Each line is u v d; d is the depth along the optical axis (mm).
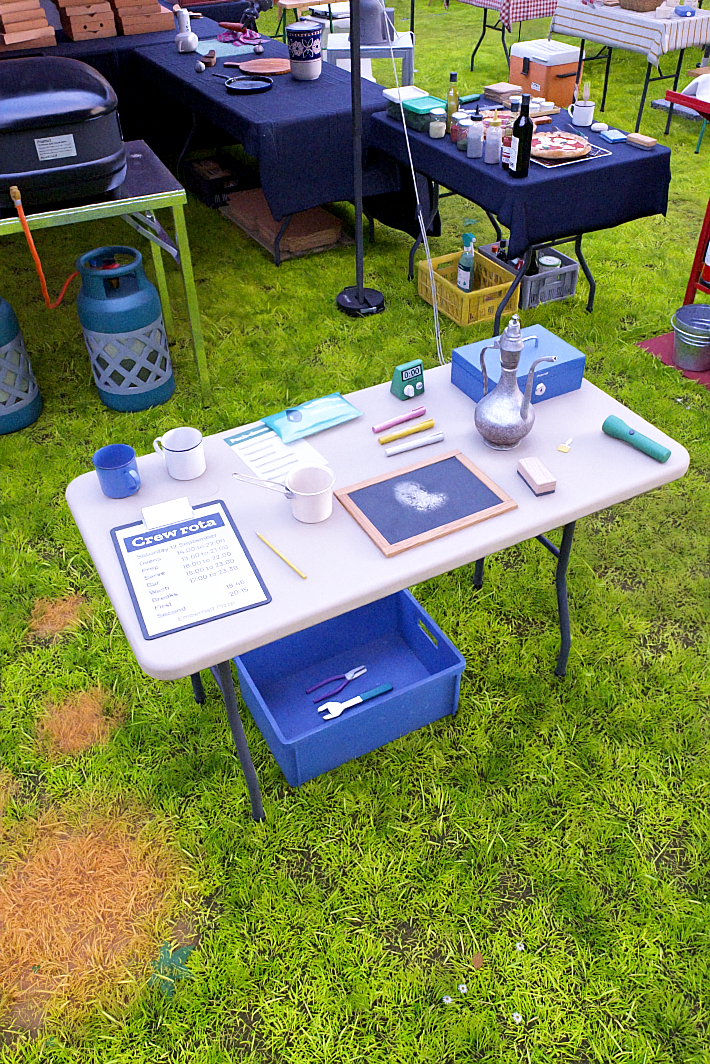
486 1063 1605
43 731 2167
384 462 1809
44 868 1901
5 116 2438
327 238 4446
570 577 2562
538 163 3167
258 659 2207
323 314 3936
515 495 1715
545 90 6233
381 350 3671
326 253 4414
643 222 4681
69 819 2002
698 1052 1606
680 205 4855
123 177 2741
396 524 1642
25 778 2095
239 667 2091
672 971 1722
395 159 3675
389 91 3717
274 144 3739
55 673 2337
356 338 3709
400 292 4068
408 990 1703
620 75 6969
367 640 2384
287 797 2009
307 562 1578
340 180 3993
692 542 2689
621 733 2140
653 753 2095
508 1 6305
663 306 3898
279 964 1749
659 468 1772
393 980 1712
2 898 1866
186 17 4811
